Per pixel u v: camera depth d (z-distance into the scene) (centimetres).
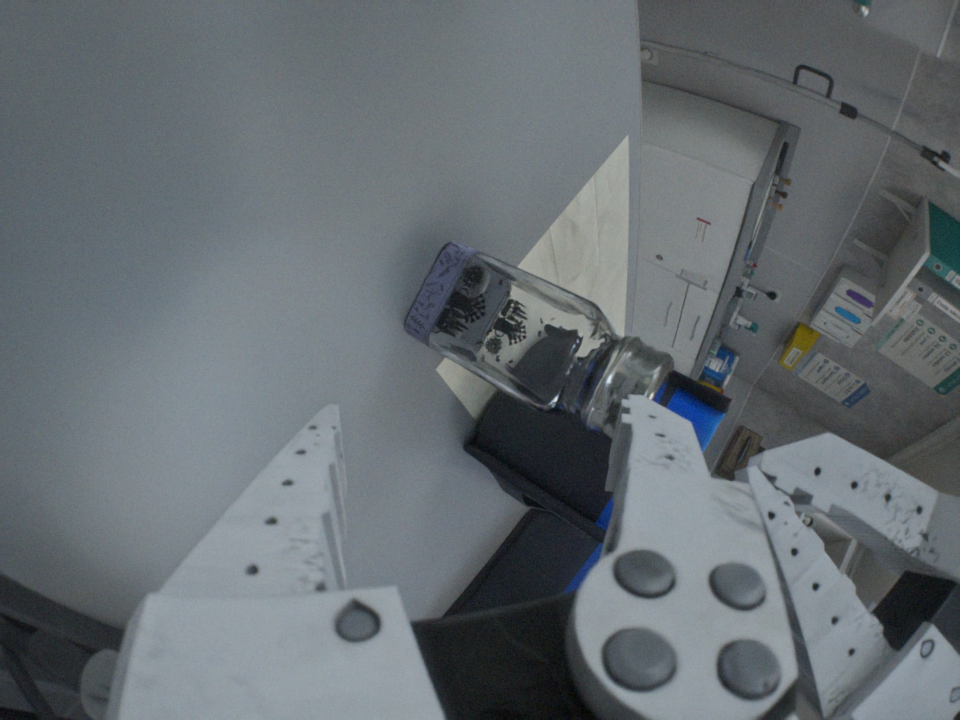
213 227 9.6
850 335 152.1
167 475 11.5
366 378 18.0
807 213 131.1
